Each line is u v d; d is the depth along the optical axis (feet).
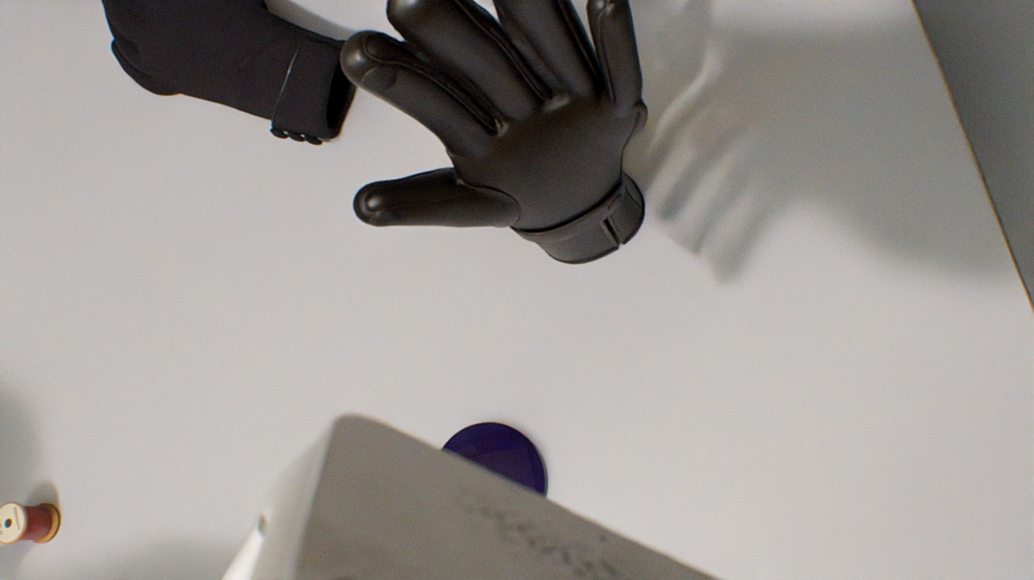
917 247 1.602
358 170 1.985
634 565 0.403
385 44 1.063
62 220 2.198
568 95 1.301
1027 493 1.456
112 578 1.907
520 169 1.383
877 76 1.701
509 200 1.450
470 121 1.261
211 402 1.945
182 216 2.094
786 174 1.704
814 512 1.542
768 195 1.704
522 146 1.347
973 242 1.577
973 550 1.458
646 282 1.731
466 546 0.343
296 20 2.142
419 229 1.903
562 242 1.659
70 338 2.100
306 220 1.991
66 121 2.278
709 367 1.656
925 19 1.679
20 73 2.370
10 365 2.132
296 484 0.379
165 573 1.874
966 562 1.456
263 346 1.942
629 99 1.279
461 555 0.336
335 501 0.324
